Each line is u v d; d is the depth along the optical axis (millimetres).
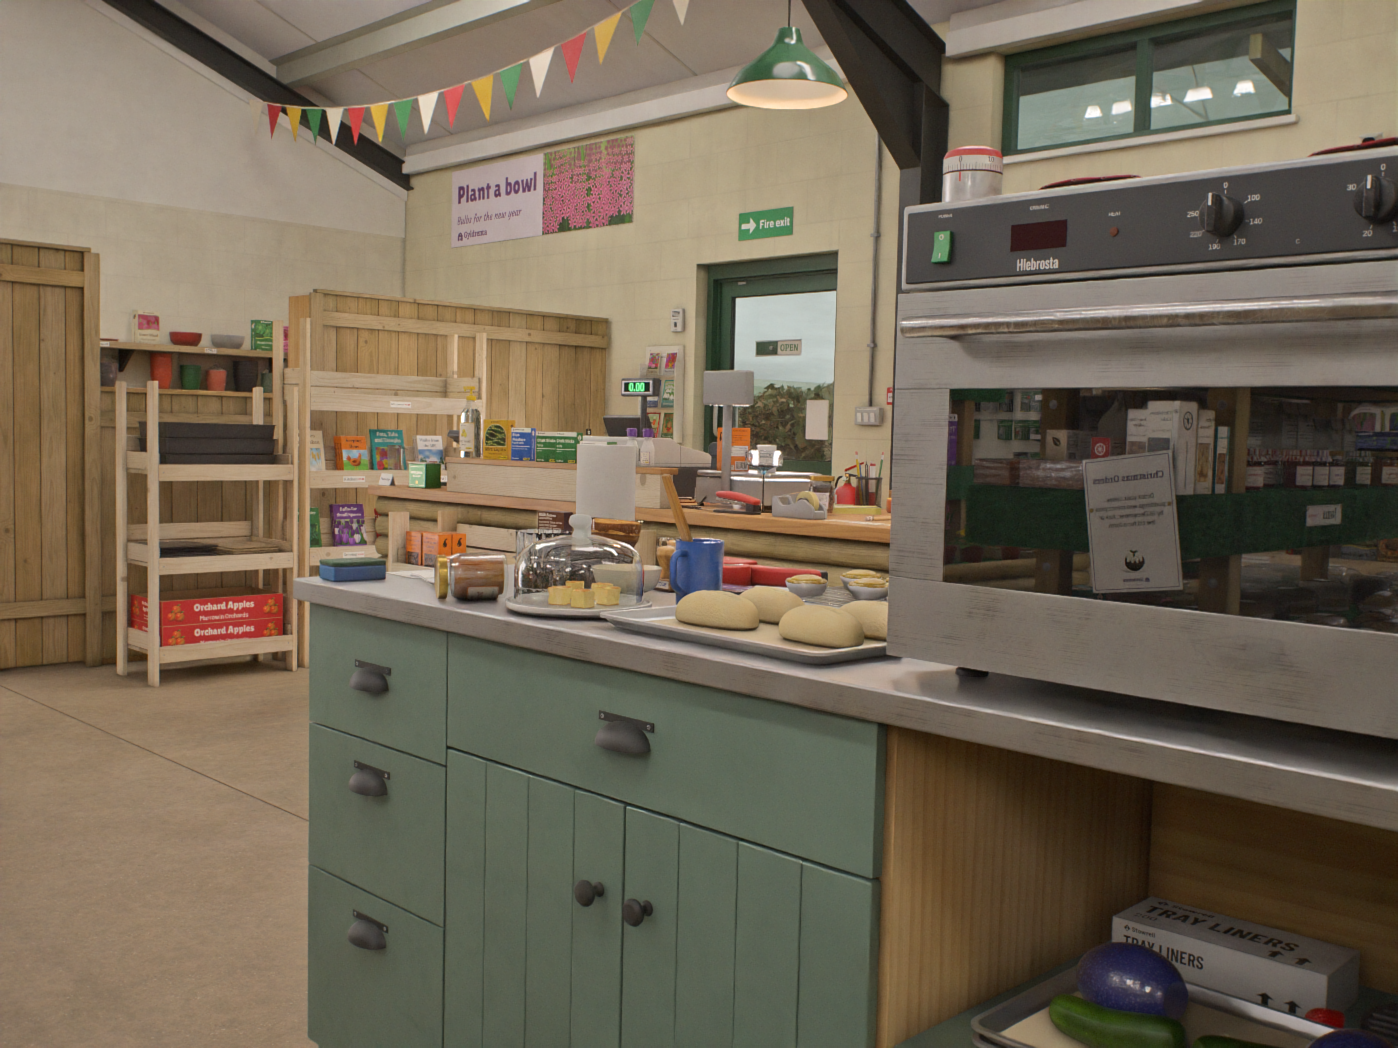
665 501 3867
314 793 2276
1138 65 5918
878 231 6836
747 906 1568
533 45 7867
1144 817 1838
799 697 1474
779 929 1533
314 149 9349
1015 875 1617
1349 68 5213
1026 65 6352
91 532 6199
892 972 1455
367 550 6534
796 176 7209
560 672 1799
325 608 2232
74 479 6149
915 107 6396
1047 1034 1451
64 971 2803
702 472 4084
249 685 5896
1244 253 1175
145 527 6123
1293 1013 1559
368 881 2162
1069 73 6554
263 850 3627
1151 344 1238
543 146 8704
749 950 1567
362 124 9593
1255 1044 1334
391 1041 2127
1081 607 1296
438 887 2020
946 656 1409
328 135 9286
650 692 1674
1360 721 1118
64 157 8209
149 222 8592
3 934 2994
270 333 9047
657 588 2212
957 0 6332
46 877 3372
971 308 1374
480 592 2012
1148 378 1241
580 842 1780
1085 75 6495
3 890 3272
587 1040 1782
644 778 1687
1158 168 5773
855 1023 1458
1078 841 1717
